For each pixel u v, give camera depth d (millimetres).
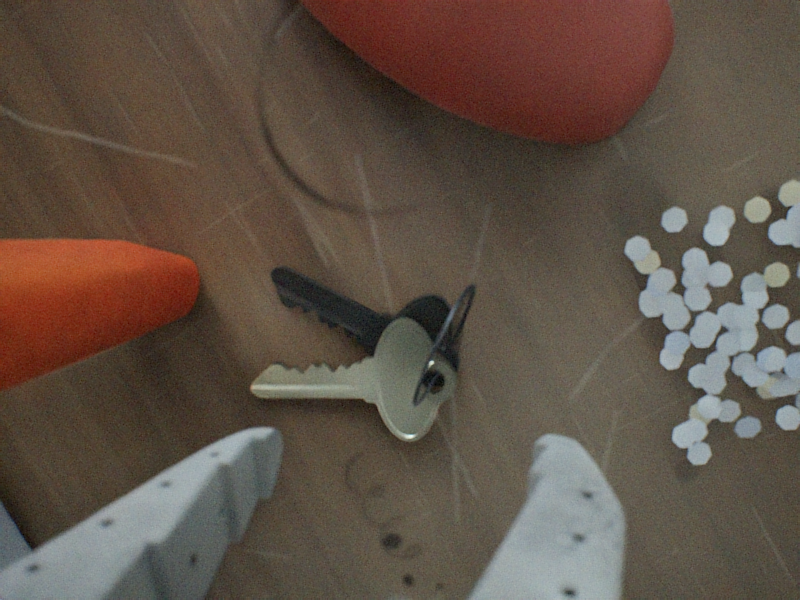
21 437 166
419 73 126
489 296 152
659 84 143
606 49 119
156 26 150
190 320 158
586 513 80
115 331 116
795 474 151
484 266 151
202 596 88
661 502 154
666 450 153
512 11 113
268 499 162
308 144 151
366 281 154
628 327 150
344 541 162
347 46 137
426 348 147
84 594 67
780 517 152
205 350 159
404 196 150
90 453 165
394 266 153
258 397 159
